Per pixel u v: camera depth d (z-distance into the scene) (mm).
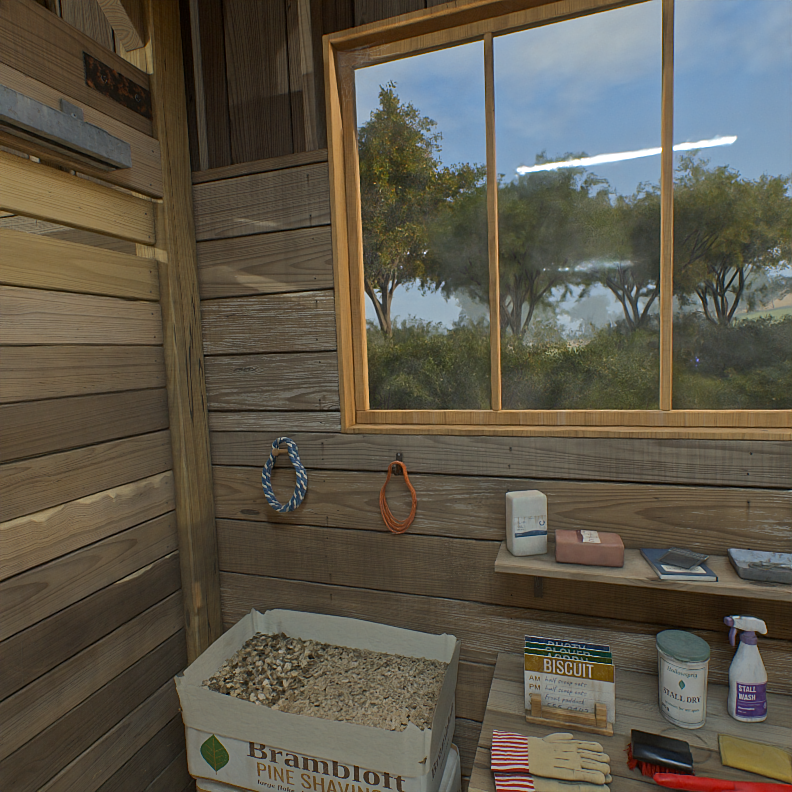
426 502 1595
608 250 14390
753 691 1220
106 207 1486
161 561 1675
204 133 1860
